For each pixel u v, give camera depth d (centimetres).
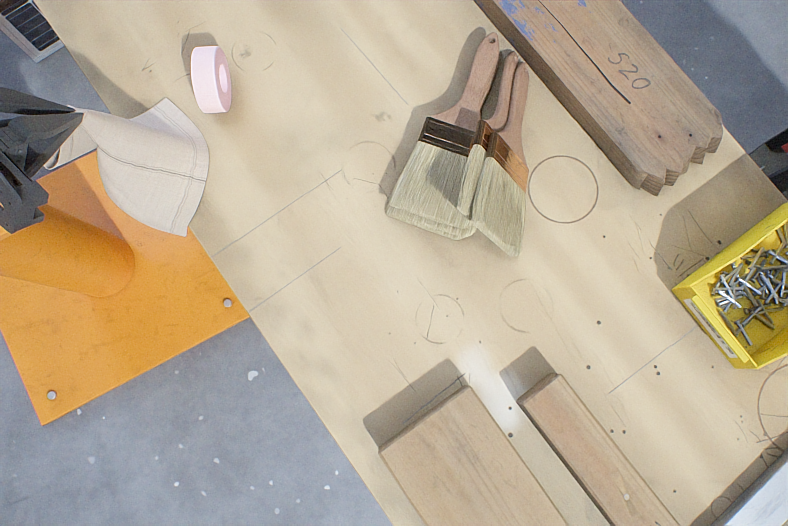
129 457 134.4
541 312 64.6
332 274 65.2
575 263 65.5
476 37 70.0
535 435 62.4
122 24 70.1
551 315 64.5
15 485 133.3
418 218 64.2
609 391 63.2
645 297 64.9
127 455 134.5
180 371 137.7
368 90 68.8
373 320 64.4
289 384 137.2
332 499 133.0
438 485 57.9
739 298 64.5
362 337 64.1
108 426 135.5
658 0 153.9
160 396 136.7
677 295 64.6
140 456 134.4
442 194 63.6
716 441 62.3
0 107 45.8
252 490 133.3
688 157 64.1
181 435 135.2
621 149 63.9
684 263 65.5
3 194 42.5
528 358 63.7
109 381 135.9
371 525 132.1
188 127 67.6
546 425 58.9
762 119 148.5
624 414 62.8
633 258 65.6
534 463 61.9
